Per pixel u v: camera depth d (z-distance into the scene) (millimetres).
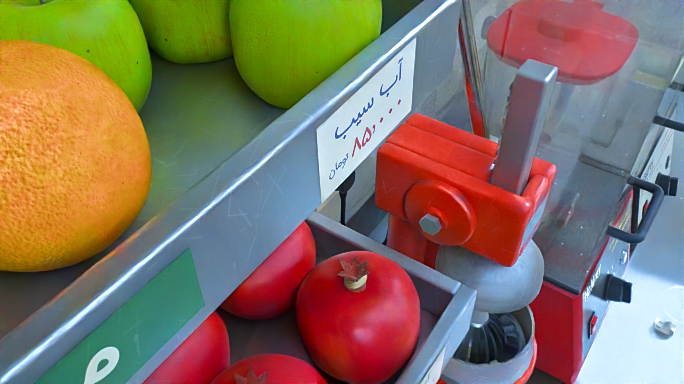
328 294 383
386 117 280
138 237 184
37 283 216
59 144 179
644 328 899
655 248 1009
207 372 365
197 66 317
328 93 238
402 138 513
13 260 190
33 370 158
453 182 477
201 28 297
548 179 481
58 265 201
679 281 960
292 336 440
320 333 376
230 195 201
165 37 300
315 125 229
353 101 247
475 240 499
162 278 187
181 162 262
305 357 428
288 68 265
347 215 939
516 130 438
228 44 311
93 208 190
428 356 388
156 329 195
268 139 217
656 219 1055
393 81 271
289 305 430
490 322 600
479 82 507
